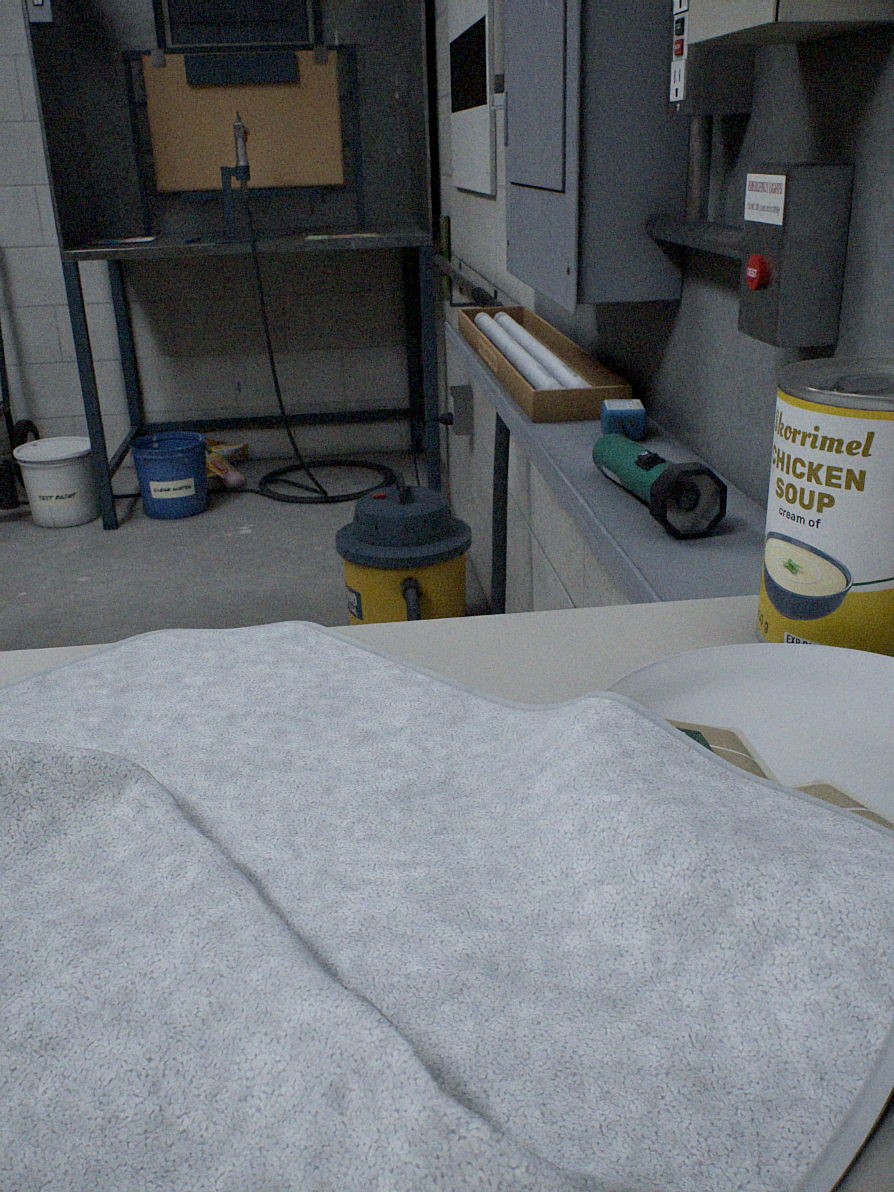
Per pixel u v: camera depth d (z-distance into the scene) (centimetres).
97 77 339.4
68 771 31.6
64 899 28.5
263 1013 24.0
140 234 358.9
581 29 92.6
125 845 30.2
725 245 80.3
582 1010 25.5
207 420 399.0
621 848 28.7
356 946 27.7
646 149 97.1
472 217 252.6
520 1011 25.5
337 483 377.8
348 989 24.0
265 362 396.9
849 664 38.4
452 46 255.1
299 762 36.2
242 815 33.4
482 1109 22.9
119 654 44.4
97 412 324.0
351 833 32.3
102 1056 24.1
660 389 111.7
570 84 95.6
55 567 308.6
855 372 42.2
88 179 345.2
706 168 86.9
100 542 327.4
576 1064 24.0
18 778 31.1
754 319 74.5
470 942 27.8
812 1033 24.2
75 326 313.7
